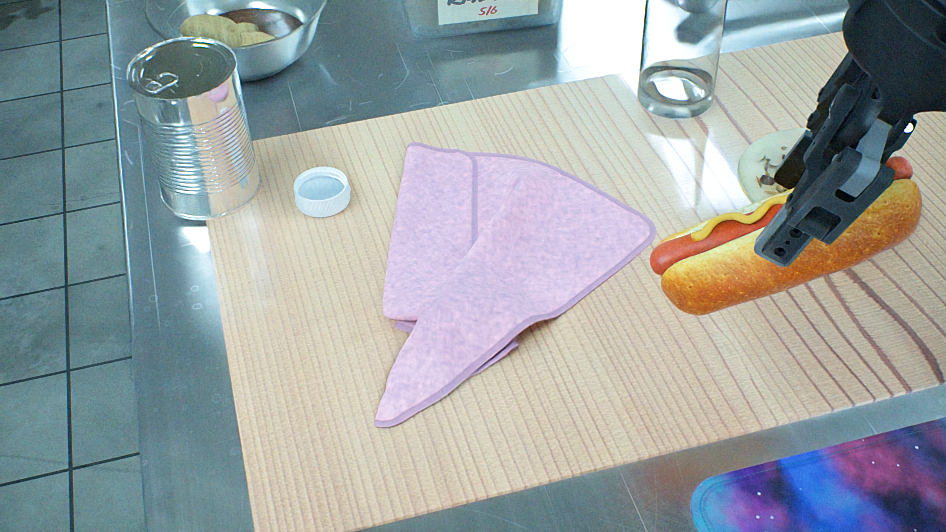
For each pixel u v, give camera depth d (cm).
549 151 88.5
